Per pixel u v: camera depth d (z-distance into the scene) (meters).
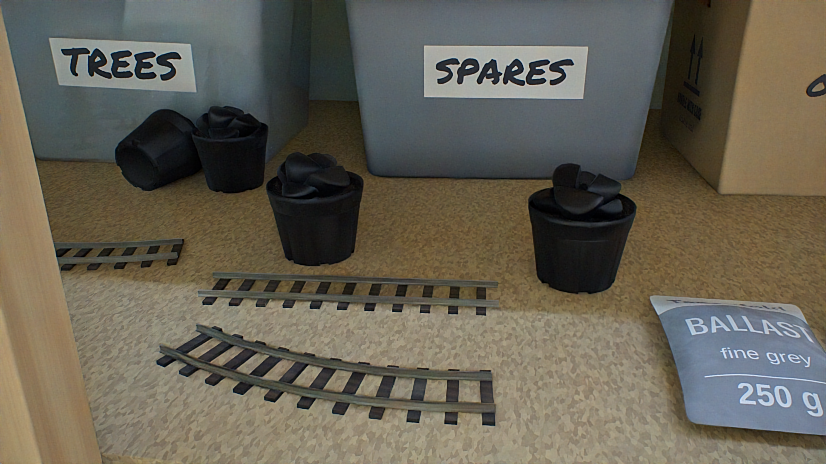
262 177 0.853
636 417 0.436
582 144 0.839
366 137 0.862
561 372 0.482
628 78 0.800
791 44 0.741
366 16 0.790
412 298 0.567
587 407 0.446
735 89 0.764
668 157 0.953
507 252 0.668
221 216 0.762
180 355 0.493
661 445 0.412
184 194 0.829
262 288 0.603
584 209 0.555
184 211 0.777
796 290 0.591
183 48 0.859
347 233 0.641
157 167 0.812
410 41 0.799
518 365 0.490
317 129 1.111
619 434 0.421
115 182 0.873
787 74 0.752
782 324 0.479
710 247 0.675
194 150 0.850
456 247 0.680
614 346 0.512
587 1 0.765
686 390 0.432
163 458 0.405
